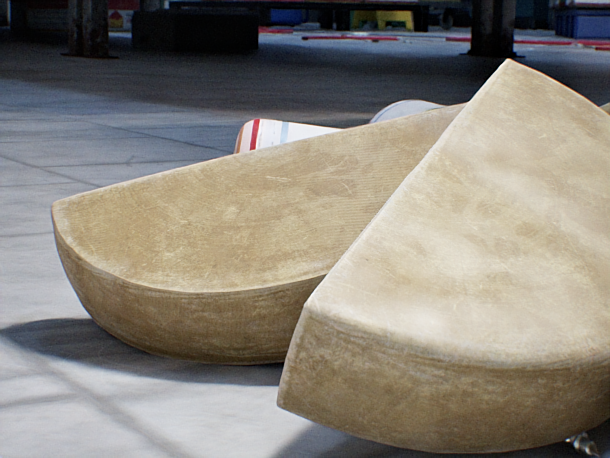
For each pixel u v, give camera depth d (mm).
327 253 338
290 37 5253
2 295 428
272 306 334
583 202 304
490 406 257
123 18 5725
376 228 275
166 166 793
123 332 358
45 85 1616
